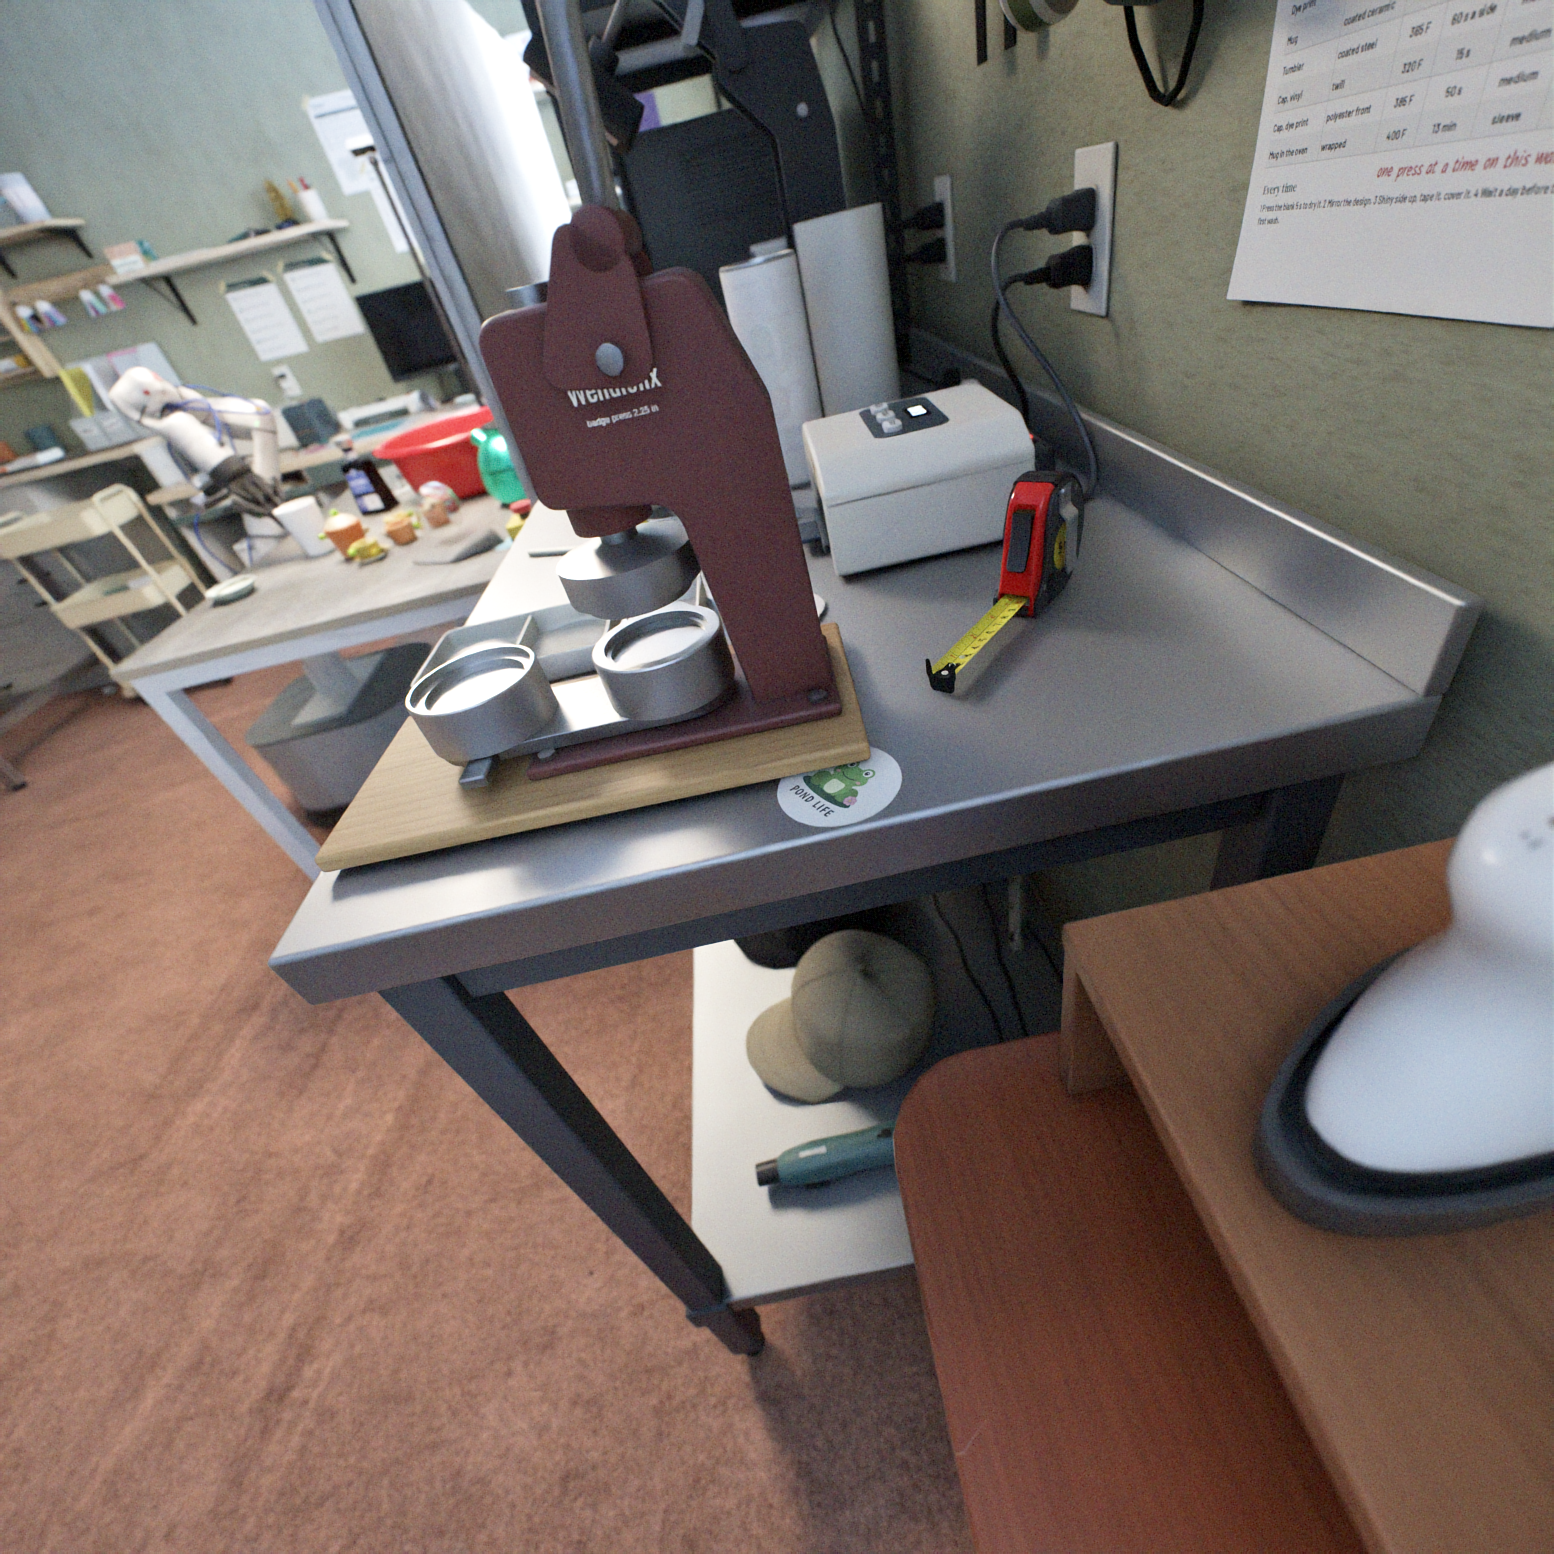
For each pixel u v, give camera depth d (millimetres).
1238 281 443
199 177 2813
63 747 2950
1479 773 363
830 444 568
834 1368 896
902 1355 892
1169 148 487
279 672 3116
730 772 382
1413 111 319
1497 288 300
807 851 357
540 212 1619
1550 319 283
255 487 1559
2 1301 1178
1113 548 526
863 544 556
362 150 1833
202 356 3160
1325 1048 206
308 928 376
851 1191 843
